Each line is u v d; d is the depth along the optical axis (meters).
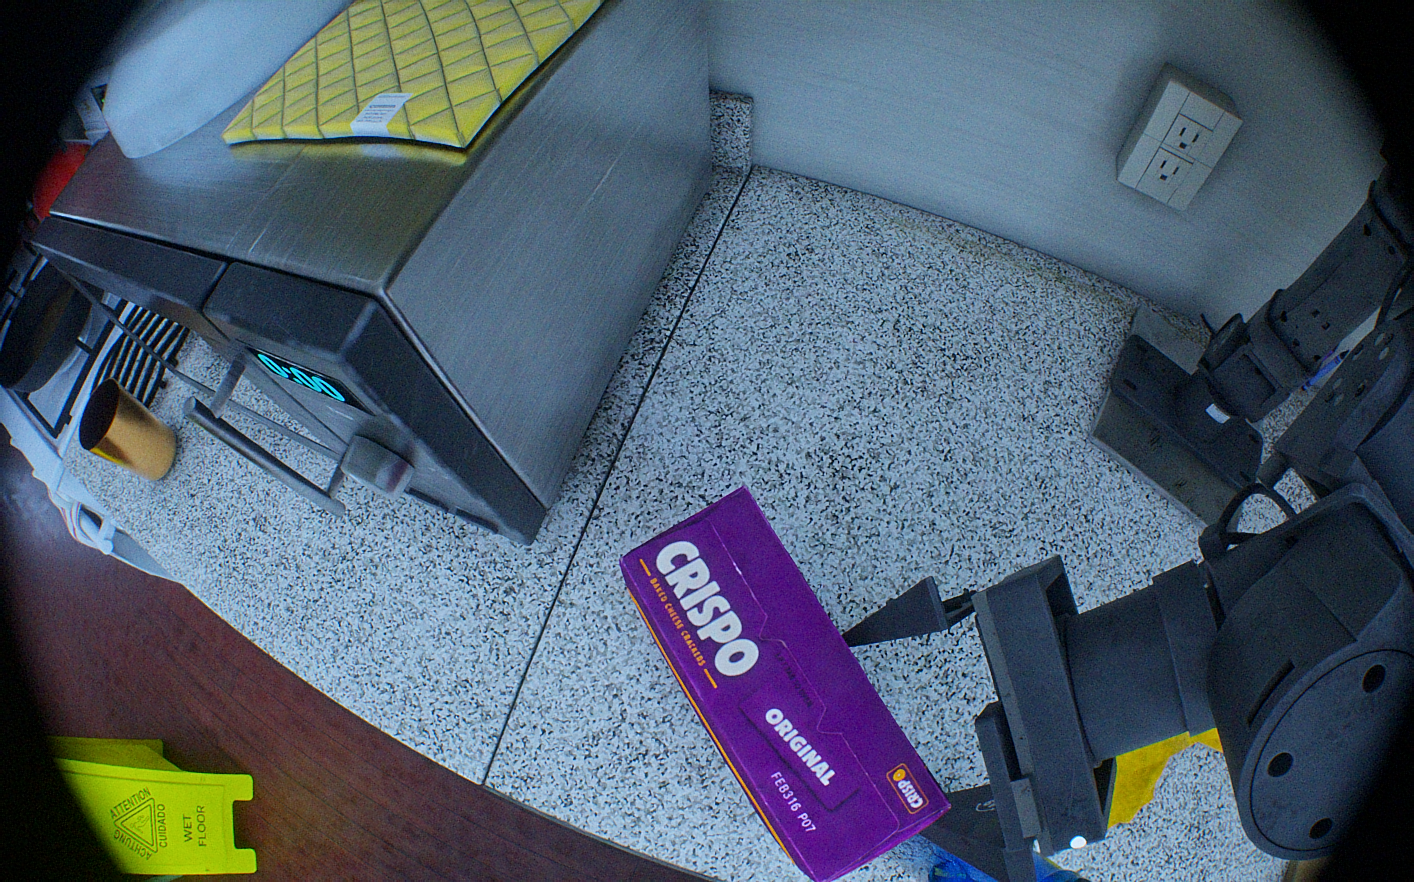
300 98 0.272
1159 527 0.474
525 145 0.283
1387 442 0.110
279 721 1.238
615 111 0.358
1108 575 0.460
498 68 0.263
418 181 0.247
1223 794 0.376
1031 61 0.406
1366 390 0.118
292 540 0.483
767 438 0.512
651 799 0.409
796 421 0.517
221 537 0.483
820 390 0.528
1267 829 0.087
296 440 0.493
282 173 0.260
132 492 0.501
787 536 0.482
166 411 0.539
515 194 0.293
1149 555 0.465
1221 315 0.534
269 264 0.236
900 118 0.515
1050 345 0.543
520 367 0.363
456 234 0.259
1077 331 0.550
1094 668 0.176
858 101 0.515
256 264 0.239
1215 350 0.401
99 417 0.437
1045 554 0.470
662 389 0.530
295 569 0.473
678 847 0.394
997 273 0.575
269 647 0.445
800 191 0.614
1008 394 0.524
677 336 0.550
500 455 0.379
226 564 0.473
